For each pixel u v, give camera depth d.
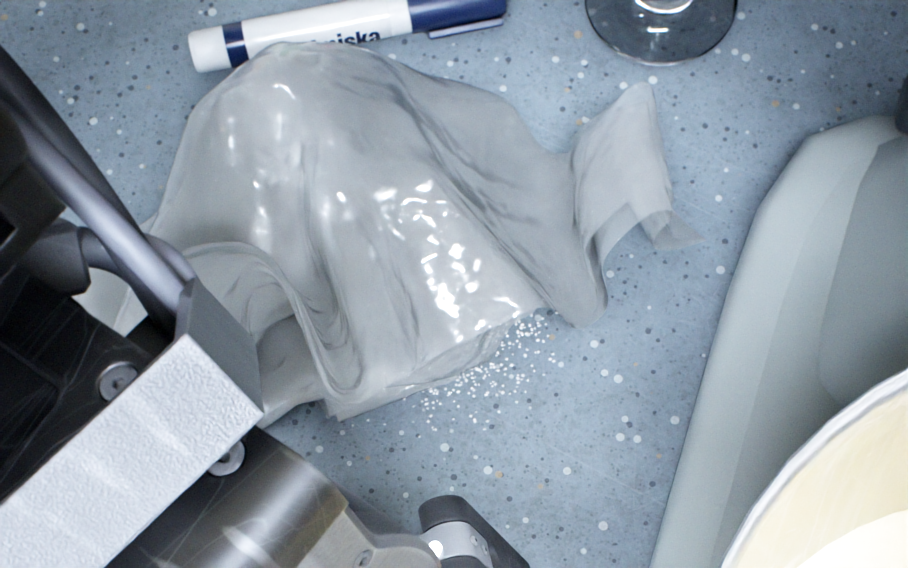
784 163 0.565
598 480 0.540
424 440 0.546
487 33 0.581
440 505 0.341
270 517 0.189
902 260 0.475
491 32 0.581
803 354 0.510
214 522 0.189
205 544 0.188
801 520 0.405
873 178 0.516
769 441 0.504
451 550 0.336
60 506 0.182
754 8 0.580
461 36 0.581
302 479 0.190
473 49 0.579
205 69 0.572
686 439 0.520
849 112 0.569
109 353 0.204
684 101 0.572
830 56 0.574
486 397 0.548
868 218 0.509
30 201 0.211
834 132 0.535
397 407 0.549
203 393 0.185
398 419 0.548
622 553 0.534
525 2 0.583
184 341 0.183
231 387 0.186
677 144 0.568
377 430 0.547
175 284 0.237
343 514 0.198
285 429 0.548
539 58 0.578
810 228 0.520
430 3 0.565
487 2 0.566
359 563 0.210
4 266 0.214
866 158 0.525
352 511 0.203
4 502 0.180
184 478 0.186
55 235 0.239
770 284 0.518
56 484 0.182
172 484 0.186
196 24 0.585
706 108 0.571
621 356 0.550
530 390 0.549
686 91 0.573
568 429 0.545
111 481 0.184
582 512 0.538
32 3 0.589
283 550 0.191
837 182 0.523
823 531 0.425
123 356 0.203
